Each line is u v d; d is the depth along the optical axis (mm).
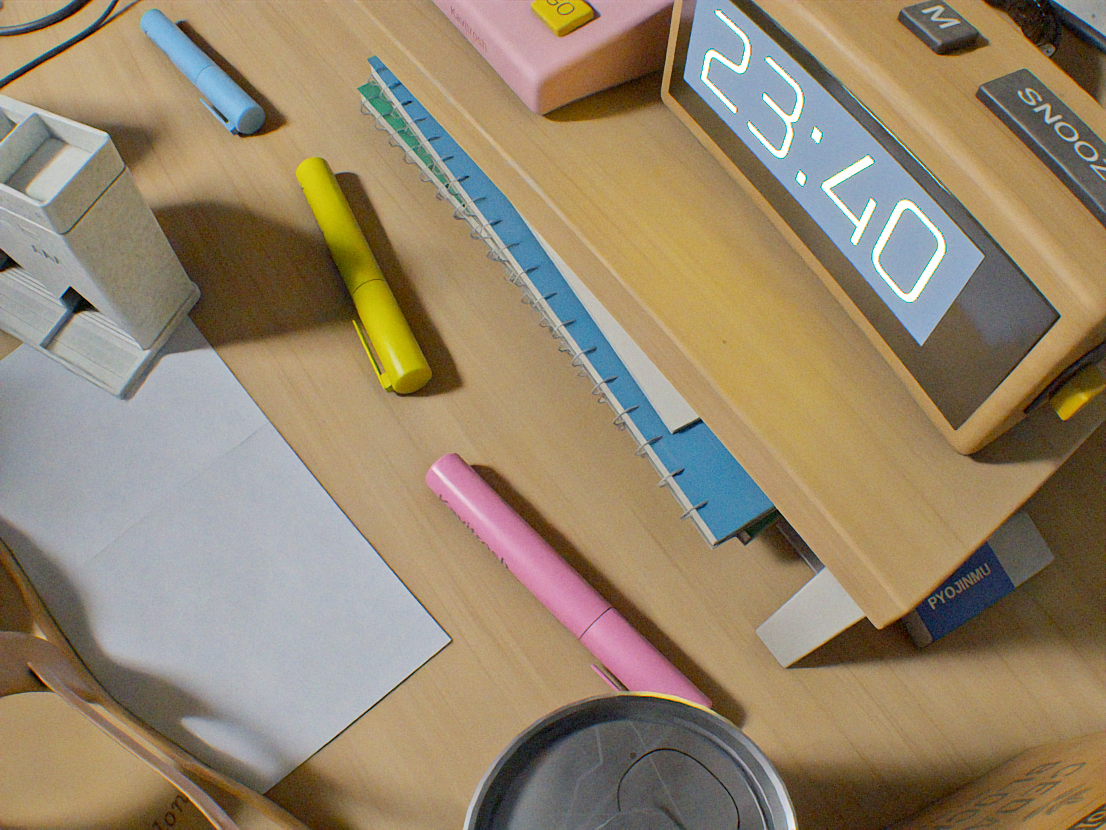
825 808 238
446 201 347
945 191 144
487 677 258
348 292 326
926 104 143
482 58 239
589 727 131
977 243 142
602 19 214
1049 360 138
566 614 256
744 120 192
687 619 267
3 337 316
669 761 129
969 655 260
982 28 155
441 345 315
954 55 150
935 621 254
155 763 192
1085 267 126
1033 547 265
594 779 127
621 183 215
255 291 326
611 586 272
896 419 184
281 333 317
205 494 285
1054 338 134
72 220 243
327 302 324
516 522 268
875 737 248
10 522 278
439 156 319
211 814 182
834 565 181
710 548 255
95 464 289
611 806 125
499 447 295
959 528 171
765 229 209
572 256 217
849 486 176
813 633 224
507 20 221
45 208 232
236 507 283
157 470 289
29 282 327
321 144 364
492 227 302
